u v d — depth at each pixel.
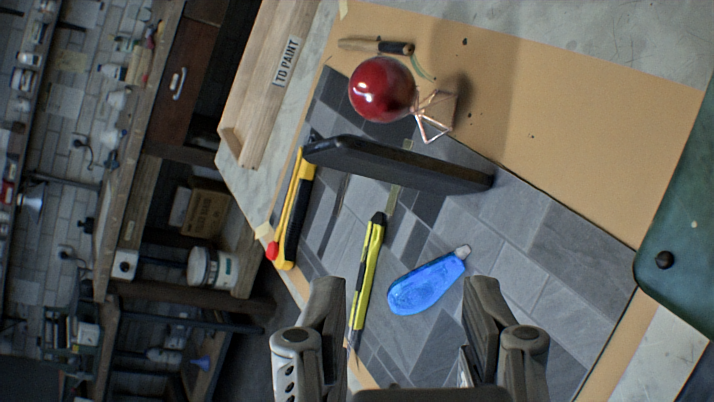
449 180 0.454
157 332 3.413
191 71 2.250
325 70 0.798
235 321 3.276
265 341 2.881
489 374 0.187
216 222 3.045
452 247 0.505
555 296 0.398
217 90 3.019
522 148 0.459
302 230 0.761
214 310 2.992
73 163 2.853
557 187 0.420
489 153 0.492
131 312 2.589
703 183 0.159
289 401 0.153
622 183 0.370
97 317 2.758
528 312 0.417
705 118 0.162
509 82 0.486
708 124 0.160
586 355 0.364
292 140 0.853
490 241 0.467
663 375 0.313
